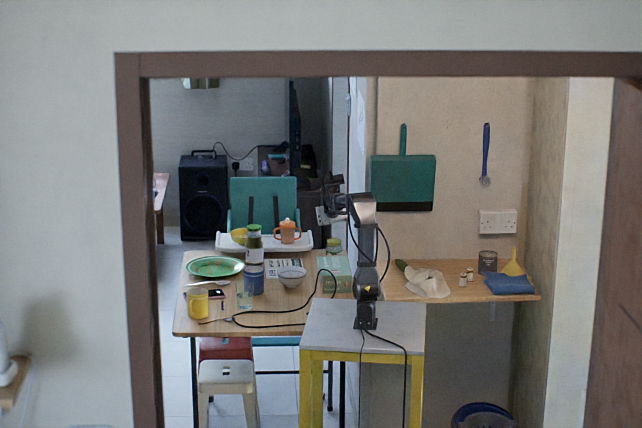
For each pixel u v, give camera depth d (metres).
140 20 1.905
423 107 4.207
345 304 3.920
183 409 4.990
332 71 1.950
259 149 7.139
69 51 1.913
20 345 2.071
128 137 1.961
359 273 3.694
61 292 2.045
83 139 1.961
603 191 3.915
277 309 4.216
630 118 1.931
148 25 1.909
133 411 2.122
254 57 1.934
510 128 4.253
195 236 7.100
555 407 4.154
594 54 1.970
